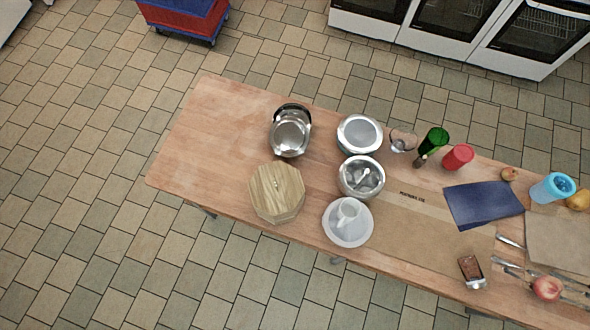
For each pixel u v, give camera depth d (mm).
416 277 1197
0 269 2044
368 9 2416
